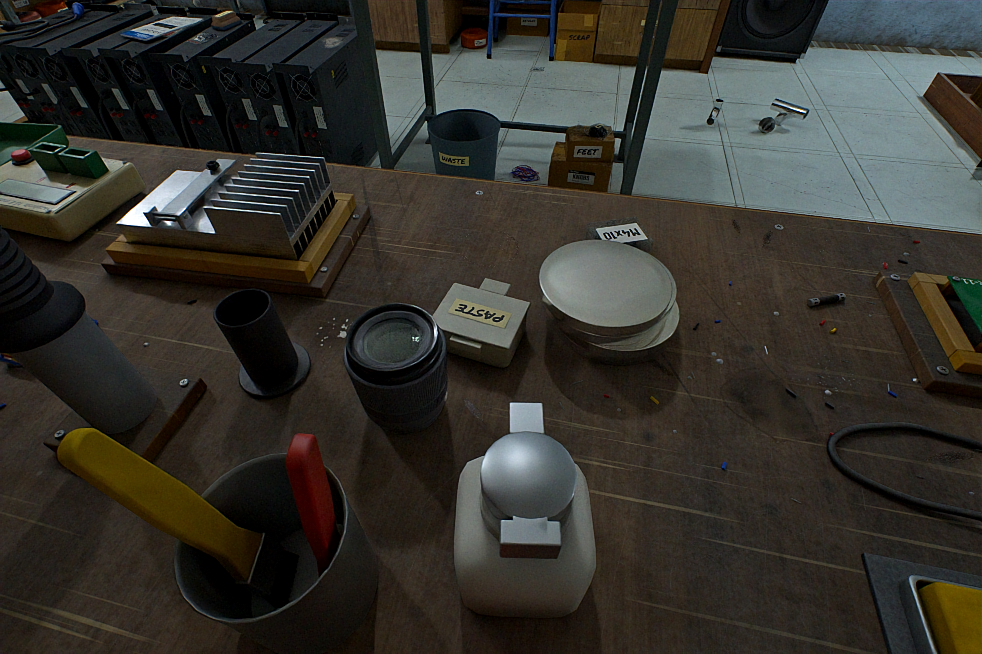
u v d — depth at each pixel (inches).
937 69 110.63
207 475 12.58
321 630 8.88
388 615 10.36
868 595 10.47
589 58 115.10
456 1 120.66
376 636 10.10
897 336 15.45
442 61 117.61
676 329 15.78
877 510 11.71
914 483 12.16
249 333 12.62
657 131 91.59
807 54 117.80
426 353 11.22
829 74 109.24
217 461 12.84
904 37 119.44
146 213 16.46
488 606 9.62
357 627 10.09
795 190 77.42
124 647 10.02
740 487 12.16
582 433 13.26
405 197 21.23
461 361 15.01
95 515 11.90
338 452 12.97
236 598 9.76
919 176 79.81
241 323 13.88
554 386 14.33
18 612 10.47
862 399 13.86
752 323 15.91
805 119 94.25
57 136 24.16
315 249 17.13
